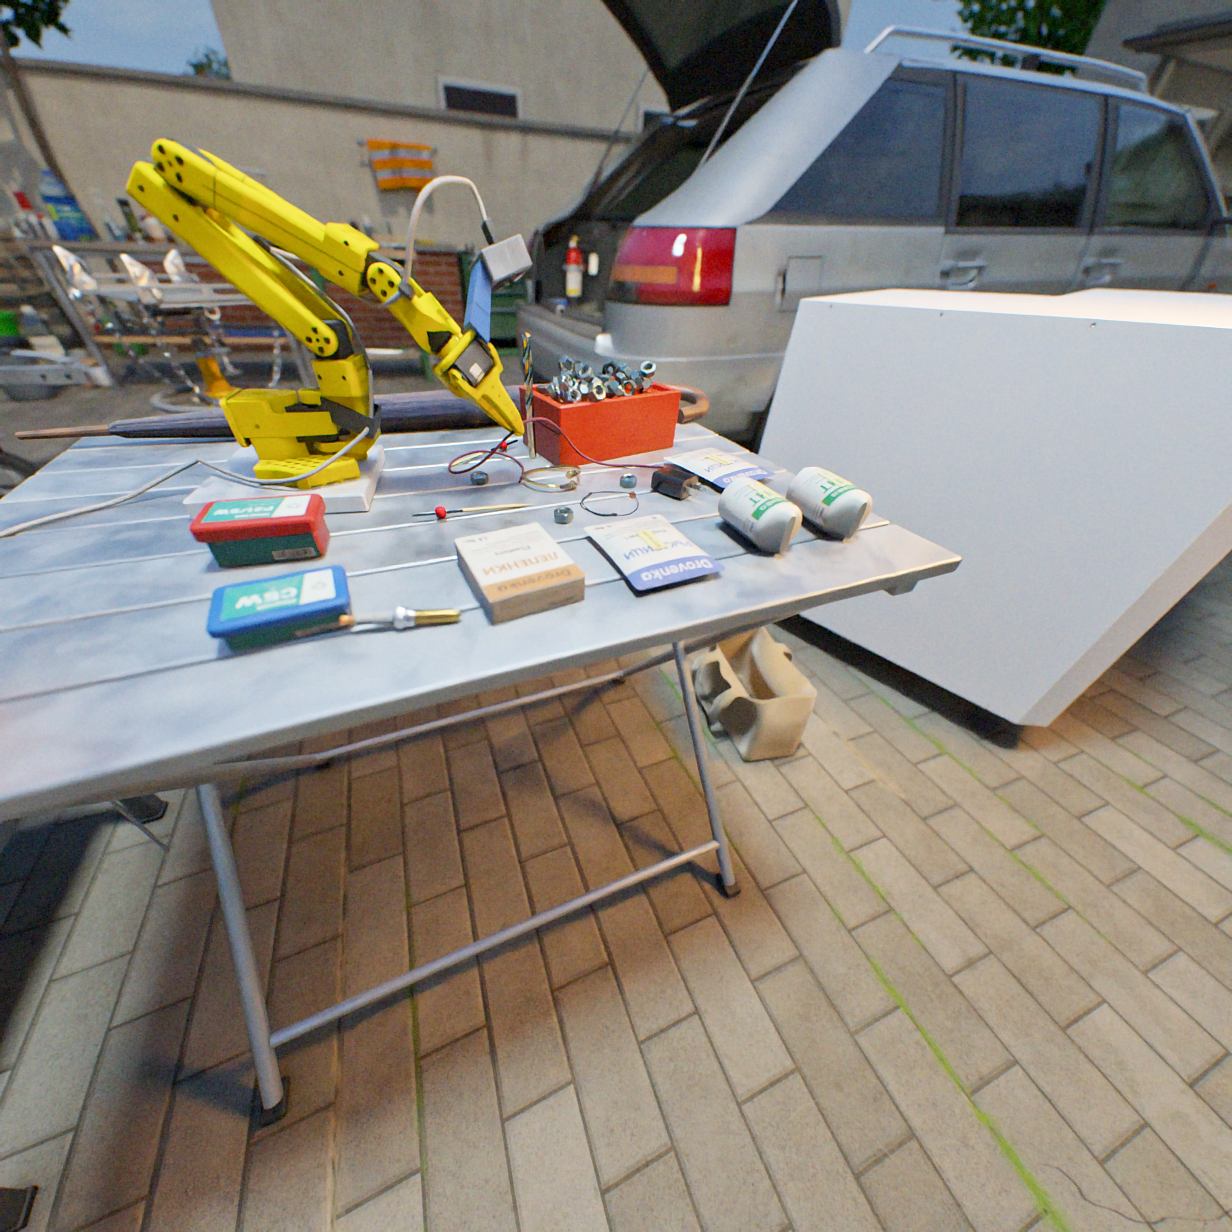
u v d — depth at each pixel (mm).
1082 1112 658
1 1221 542
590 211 2735
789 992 742
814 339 1049
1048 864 913
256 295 381
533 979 744
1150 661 1371
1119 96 2077
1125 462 785
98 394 3210
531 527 399
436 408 646
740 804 981
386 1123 629
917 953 790
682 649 826
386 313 4726
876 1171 610
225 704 267
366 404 460
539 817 947
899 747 1109
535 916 742
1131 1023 734
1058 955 798
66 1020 707
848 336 1000
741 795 997
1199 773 1084
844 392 1043
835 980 757
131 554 387
